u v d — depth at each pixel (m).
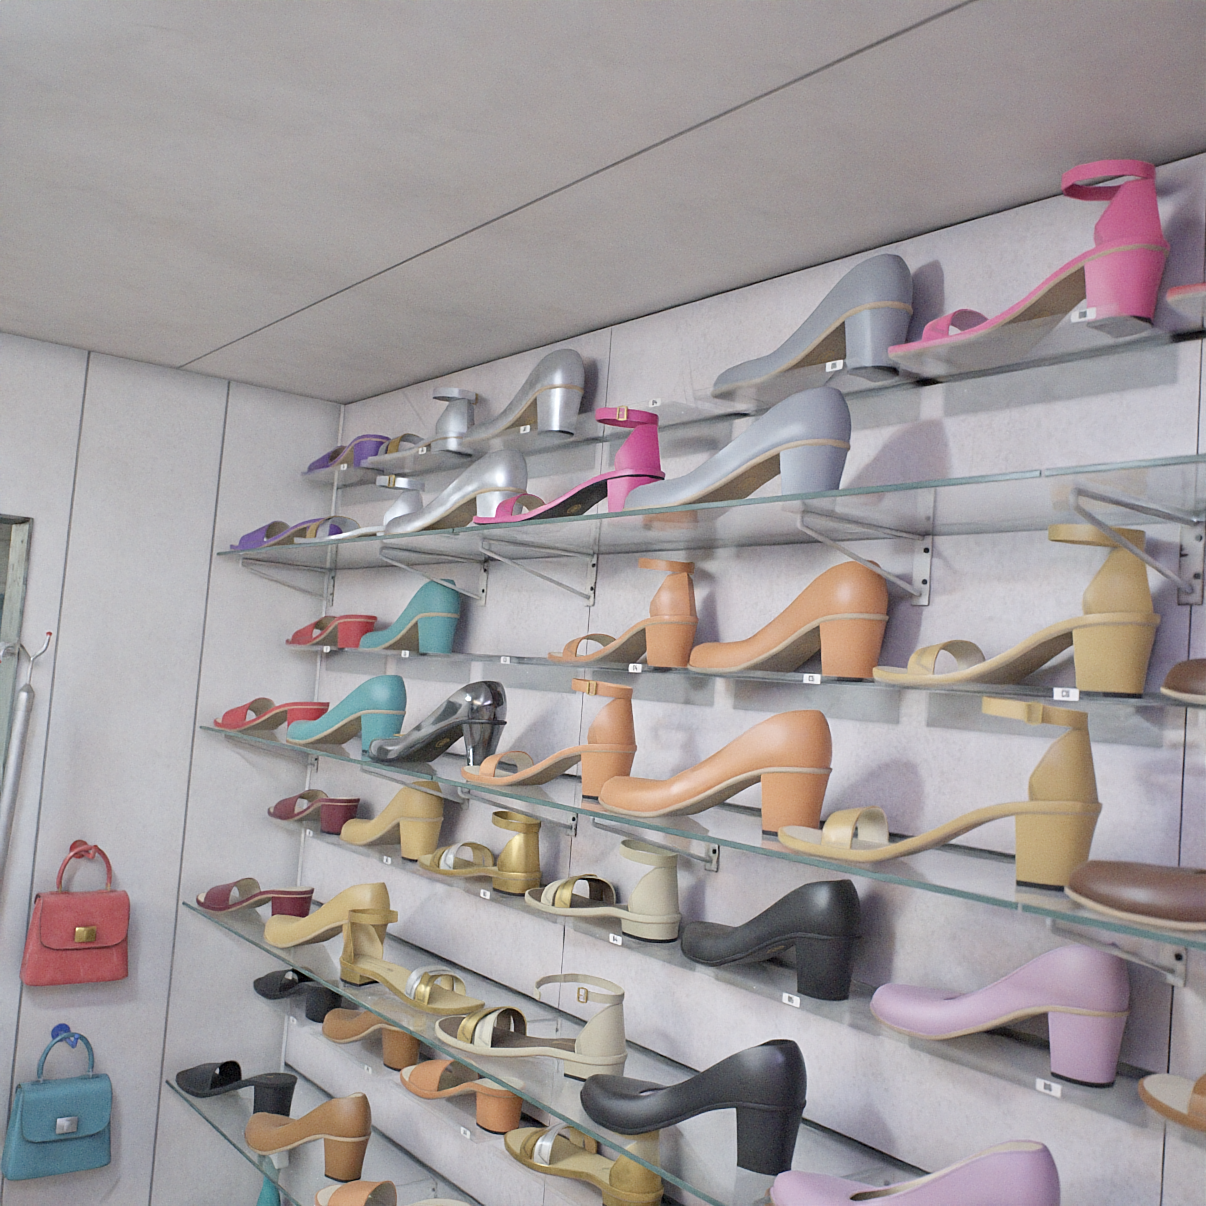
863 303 1.256
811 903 1.223
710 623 1.503
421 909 1.975
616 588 1.658
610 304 1.639
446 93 1.071
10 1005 2.036
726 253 1.413
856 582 1.230
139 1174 2.160
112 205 1.407
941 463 1.253
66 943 2.013
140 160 1.269
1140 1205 1.010
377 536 1.737
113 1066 2.136
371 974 1.696
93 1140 2.039
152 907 2.180
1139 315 1.031
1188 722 1.023
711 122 1.088
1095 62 0.935
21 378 2.056
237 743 2.244
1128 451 1.091
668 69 0.999
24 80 1.104
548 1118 1.655
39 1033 2.063
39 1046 2.063
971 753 1.188
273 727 2.175
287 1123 1.923
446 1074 1.823
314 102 1.107
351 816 2.106
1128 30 0.887
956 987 1.174
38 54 1.052
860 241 1.343
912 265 1.309
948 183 1.175
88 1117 2.031
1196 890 0.807
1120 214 1.039
